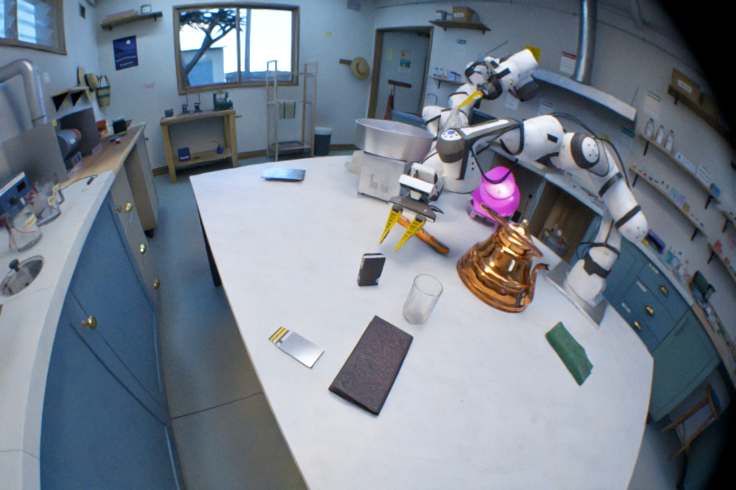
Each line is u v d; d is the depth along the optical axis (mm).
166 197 2714
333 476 339
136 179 1735
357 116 3854
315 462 356
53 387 318
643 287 743
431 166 633
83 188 720
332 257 734
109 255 805
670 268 556
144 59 2237
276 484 862
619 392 338
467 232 881
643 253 718
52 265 409
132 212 1236
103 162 953
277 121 3489
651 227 786
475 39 1686
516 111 1719
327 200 1004
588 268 564
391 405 425
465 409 405
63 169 777
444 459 342
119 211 917
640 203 837
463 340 523
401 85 3659
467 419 390
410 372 472
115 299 779
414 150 807
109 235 839
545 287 660
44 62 882
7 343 266
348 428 397
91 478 317
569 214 1564
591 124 1057
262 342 525
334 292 633
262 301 607
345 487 325
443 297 624
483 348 504
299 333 543
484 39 1596
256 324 558
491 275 586
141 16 1746
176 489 684
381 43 2981
